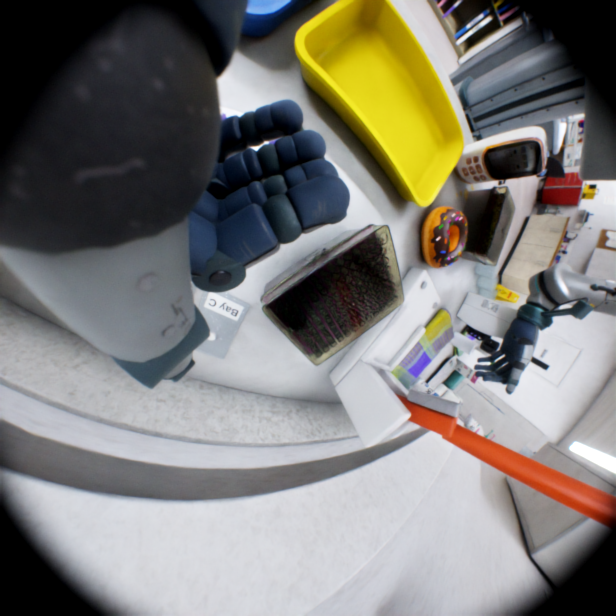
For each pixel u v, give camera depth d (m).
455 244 0.184
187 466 0.100
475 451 0.089
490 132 0.216
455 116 0.093
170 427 0.109
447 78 0.085
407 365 0.331
